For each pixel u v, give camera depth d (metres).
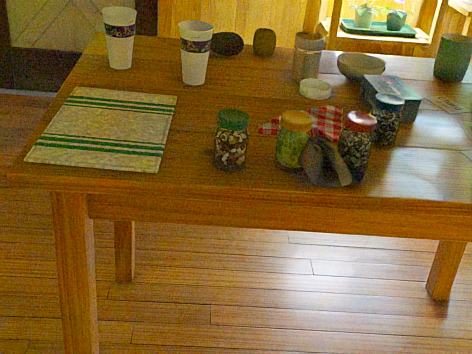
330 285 1.828
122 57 1.228
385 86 1.152
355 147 0.909
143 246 1.913
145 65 1.282
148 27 2.782
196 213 0.949
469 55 1.338
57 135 0.937
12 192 2.127
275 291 1.777
